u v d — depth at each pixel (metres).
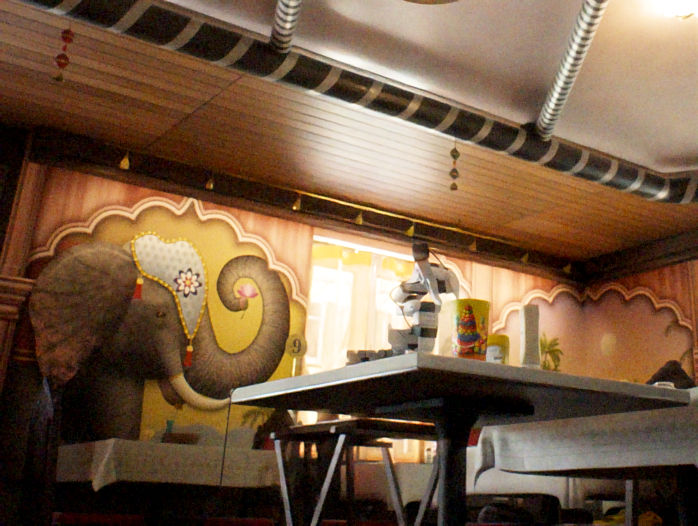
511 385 1.765
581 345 6.881
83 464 4.014
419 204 5.863
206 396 4.978
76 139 4.870
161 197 5.197
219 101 4.471
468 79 4.211
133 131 4.837
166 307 5.004
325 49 3.967
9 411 4.350
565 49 3.819
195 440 4.191
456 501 1.974
